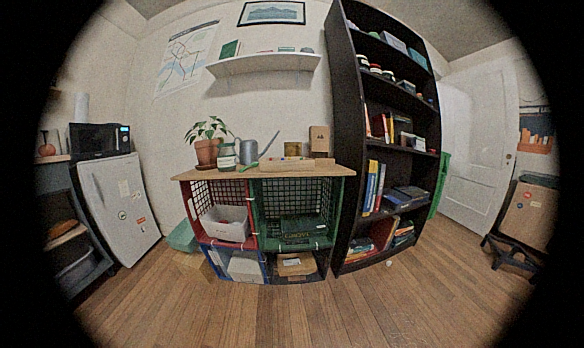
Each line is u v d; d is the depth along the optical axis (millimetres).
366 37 322
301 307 437
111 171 248
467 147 587
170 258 546
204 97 591
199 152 455
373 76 378
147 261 399
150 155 602
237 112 657
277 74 619
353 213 521
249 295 488
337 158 688
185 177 366
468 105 429
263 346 202
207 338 167
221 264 541
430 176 622
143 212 526
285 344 223
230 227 494
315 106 699
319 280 618
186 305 281
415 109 563
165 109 541
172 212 749
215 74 509
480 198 430
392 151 772
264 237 587
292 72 624
